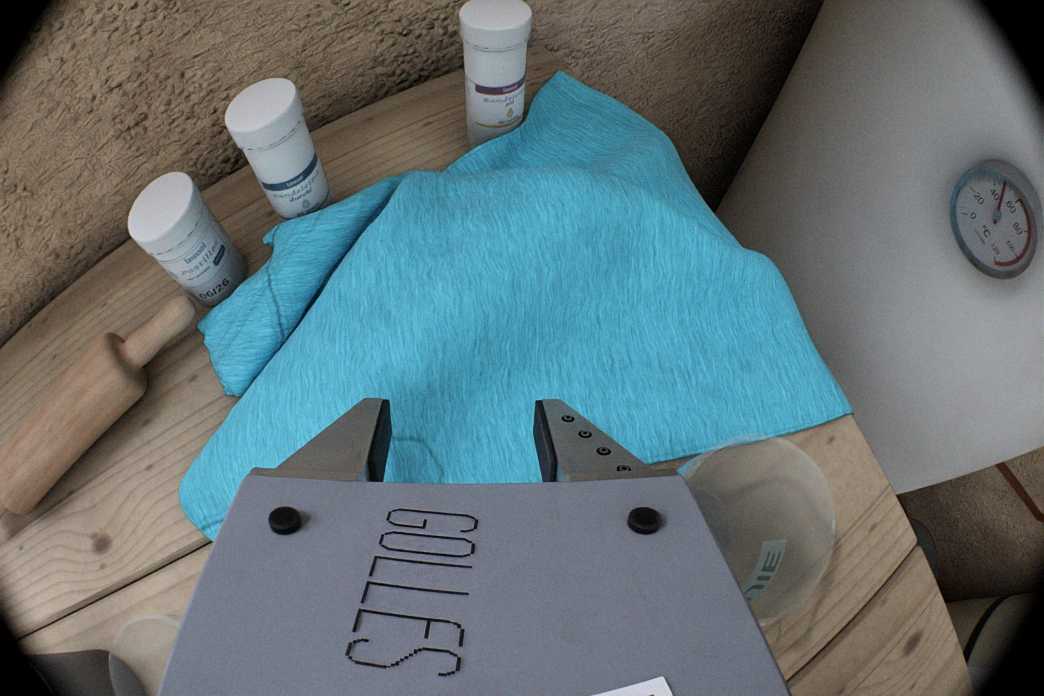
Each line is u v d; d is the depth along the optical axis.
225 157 0.294
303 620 0.065
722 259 0.255
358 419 0.143
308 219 0.241
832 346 0.425
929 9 0.191
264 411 0.211
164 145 0.253
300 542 0.080
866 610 0.210
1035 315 0.209
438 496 0.094
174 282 0.267
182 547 0.213
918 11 0.203
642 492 0.098
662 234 0.251
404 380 0.210
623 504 0.094
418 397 0.215
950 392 0.319
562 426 0.145
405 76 0.327
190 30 0.205
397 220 0.239
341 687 0.056
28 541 0.198
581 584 0.076
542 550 0.083
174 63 0.216
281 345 0.242
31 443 0.185
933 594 0.208
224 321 0.242
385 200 0.265
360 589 0.072
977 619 0.649
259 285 0.235
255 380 0.225
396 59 0.309
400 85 0.332
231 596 0.066
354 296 0.226
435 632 0.066
